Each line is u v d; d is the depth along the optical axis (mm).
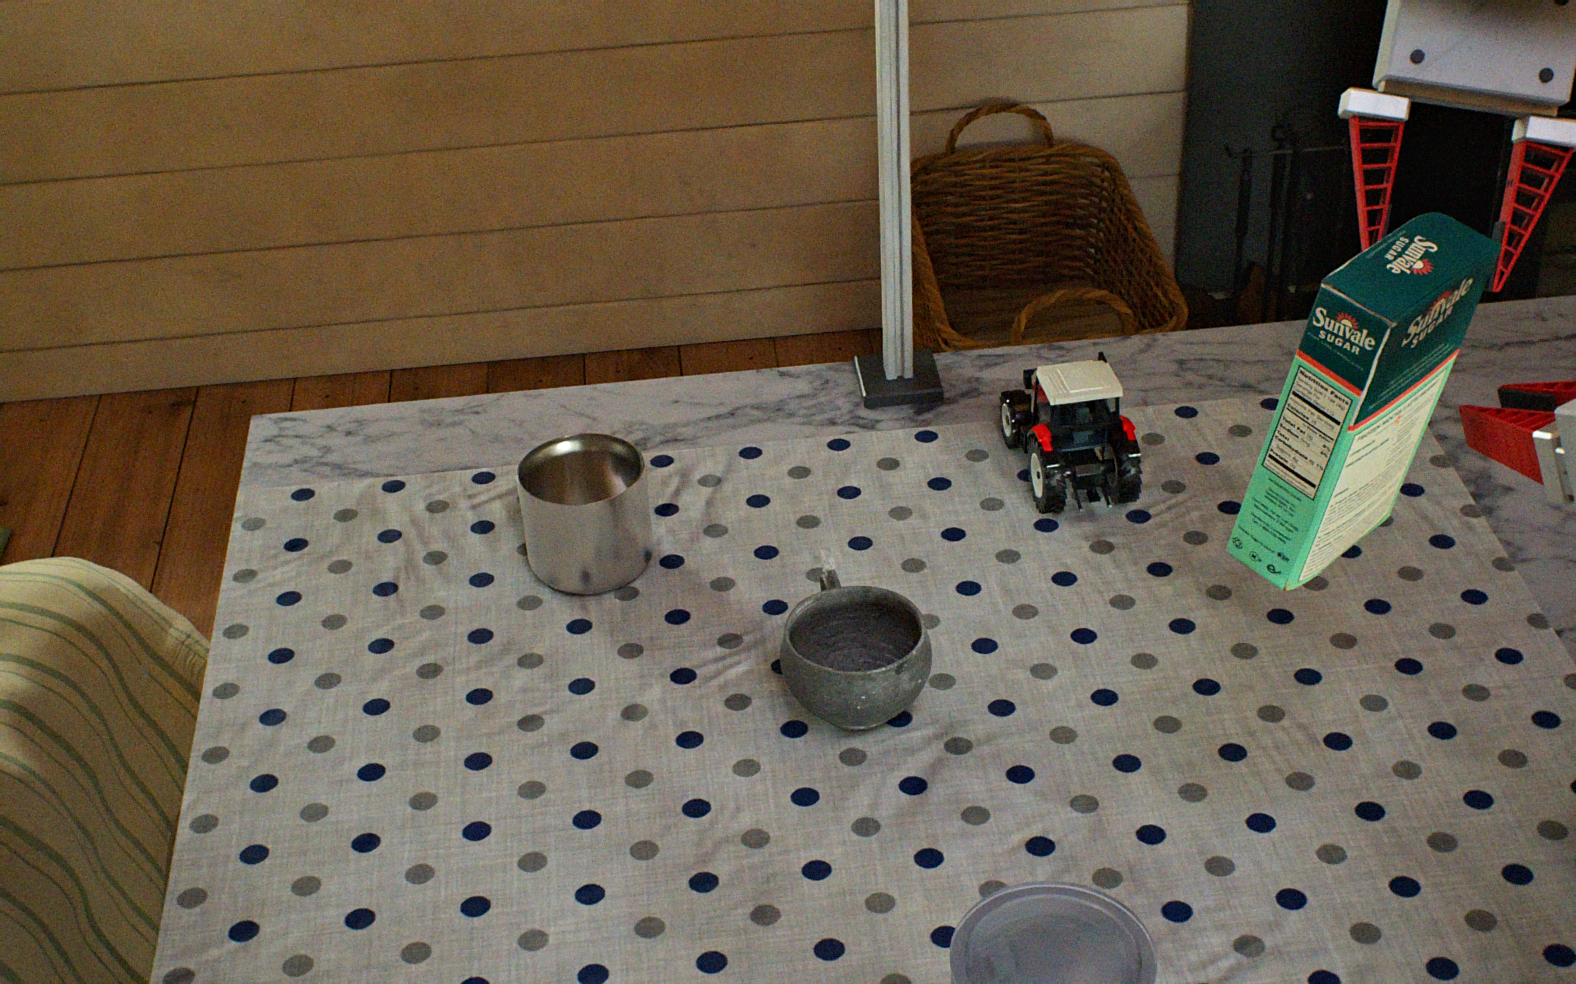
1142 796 1290
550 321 3418
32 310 3316
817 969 1190
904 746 1333
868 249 3400
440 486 1578
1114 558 1479
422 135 3215
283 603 1473
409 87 3169
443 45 3136
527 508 1438
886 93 1514
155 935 2034
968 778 1308
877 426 1622
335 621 1455
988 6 3185
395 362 3433
